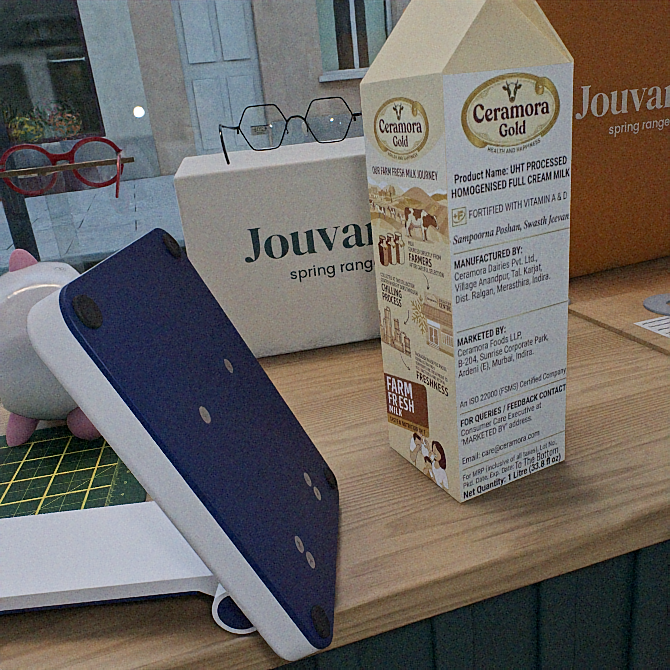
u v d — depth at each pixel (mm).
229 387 278
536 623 340
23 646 270
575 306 585
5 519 328
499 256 300
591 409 411
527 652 345
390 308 350
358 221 532
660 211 697
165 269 278
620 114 642
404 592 280
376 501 342
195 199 502
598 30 606
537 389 335
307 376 508
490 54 273
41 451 428
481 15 273
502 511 323
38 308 201
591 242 675
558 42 283
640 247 702
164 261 281
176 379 237
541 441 347
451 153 274
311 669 304
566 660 347
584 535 302
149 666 254
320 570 270
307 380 501
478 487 335
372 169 331
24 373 395
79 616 284
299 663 301
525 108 284
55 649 267
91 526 310
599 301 592
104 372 200
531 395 334
